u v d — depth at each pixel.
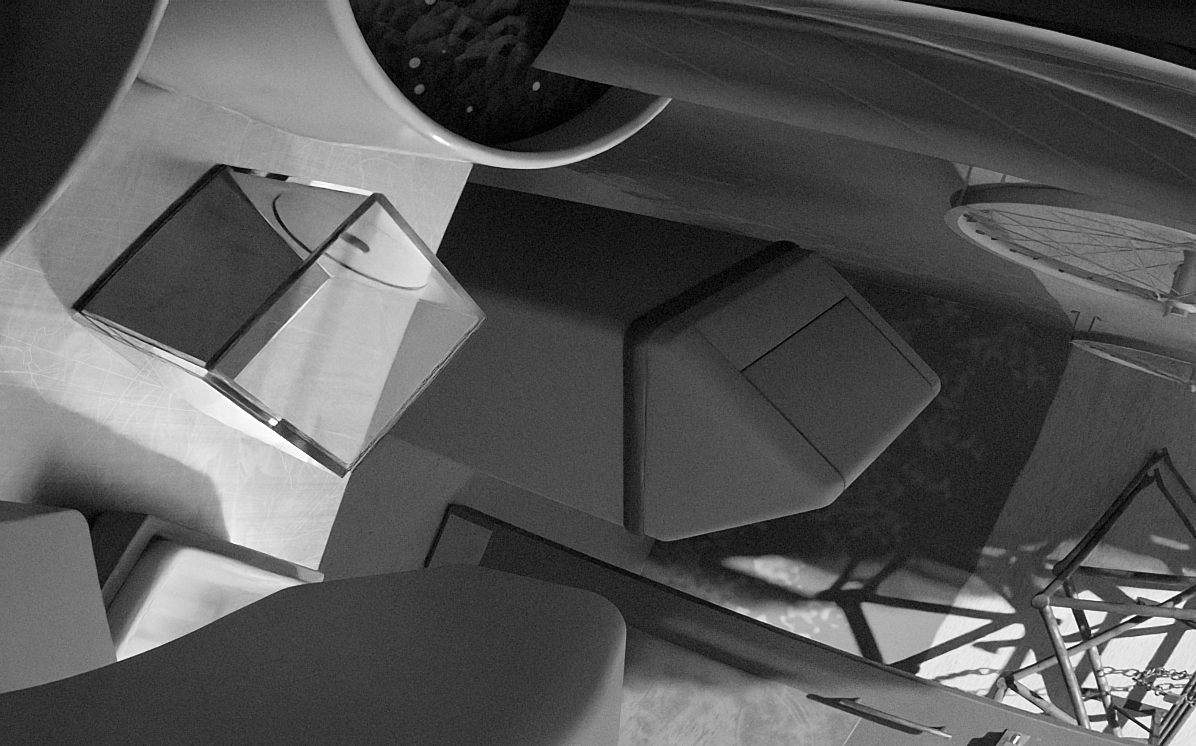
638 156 1.515
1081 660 2.240
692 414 1.099
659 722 1.709
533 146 0.242
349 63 0.179
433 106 0.219
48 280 0.279
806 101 0.204
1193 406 2.188
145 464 0.337
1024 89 0.185
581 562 1.837
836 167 1.176
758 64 0.211
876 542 2.562
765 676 1.635
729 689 1.659
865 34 0.199
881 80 0.199
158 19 0.151
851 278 2.677
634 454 1.179
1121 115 0.176
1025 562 2.360
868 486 2.592
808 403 1.114
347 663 0.058
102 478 0.322
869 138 0.197
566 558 1.853
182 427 0.345
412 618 0.072
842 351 1.196
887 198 1.291
